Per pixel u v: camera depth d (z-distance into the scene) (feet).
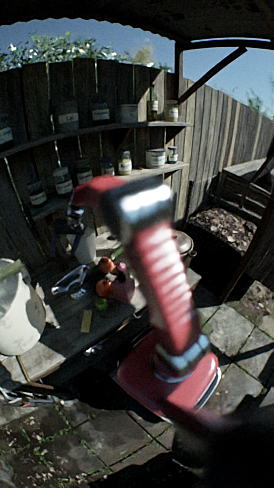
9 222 2.352
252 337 4.297
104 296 2.566
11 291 2.338
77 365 3.232
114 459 1.876
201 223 5.459
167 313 1.024
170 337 1.064
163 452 2.072
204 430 0.247
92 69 1.739
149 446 2.224
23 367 1.581
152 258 0.932
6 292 2.203
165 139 3.677
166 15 0.930
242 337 4.350
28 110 1.611
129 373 1.704
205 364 1.751
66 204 2.327
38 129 1.904
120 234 0.908
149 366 1.768
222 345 4.248
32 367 1.701
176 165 3.587
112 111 2.492
